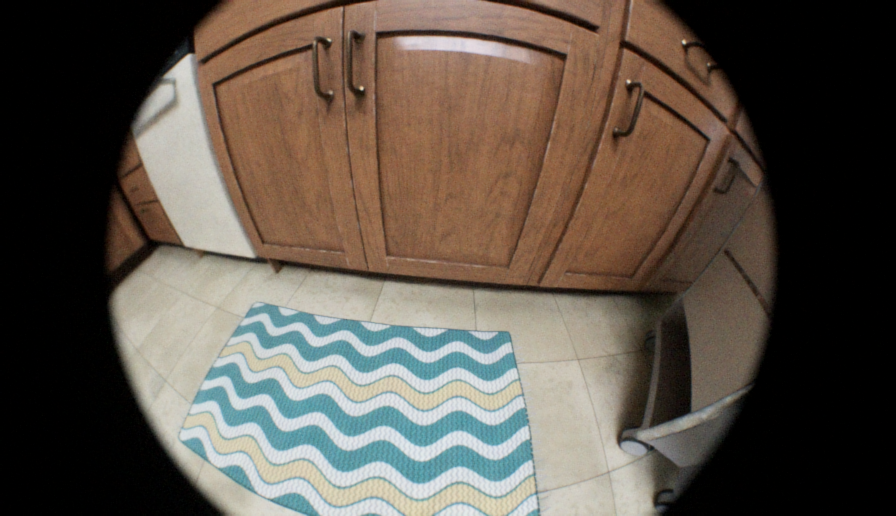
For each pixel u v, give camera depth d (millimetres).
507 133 296
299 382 358
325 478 217
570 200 378
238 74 206
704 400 127
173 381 231
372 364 427
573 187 359
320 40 180
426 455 283
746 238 161
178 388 226
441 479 247
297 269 656
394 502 206
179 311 394
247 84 220
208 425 204
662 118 216
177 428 158
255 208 407
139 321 287
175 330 338
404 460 272
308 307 534
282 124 284
